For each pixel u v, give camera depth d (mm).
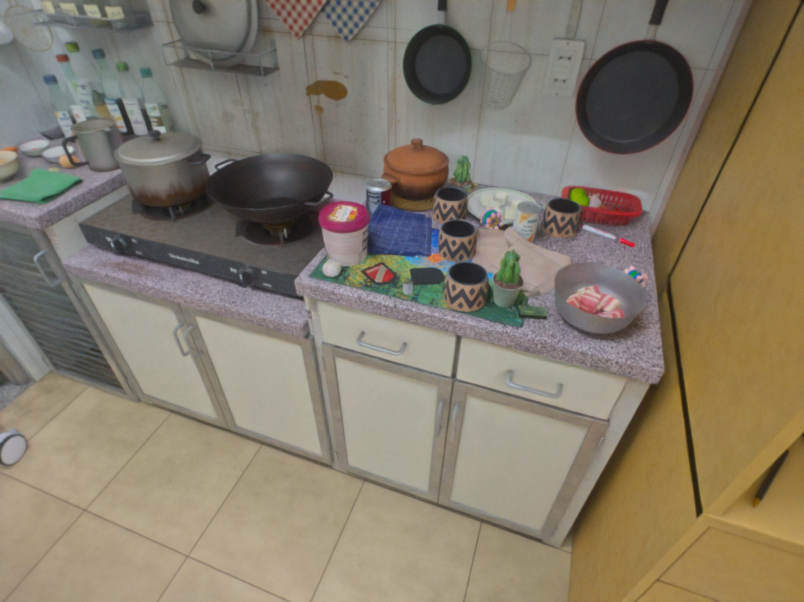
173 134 1315
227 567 1343
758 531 624
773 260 617
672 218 1152
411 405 1176
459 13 1136
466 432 1166
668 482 788
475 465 1243
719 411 667
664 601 827
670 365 915
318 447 1492
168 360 1481
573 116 1190
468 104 1262
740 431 597
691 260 939
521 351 925
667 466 809
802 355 507
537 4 1071
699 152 1059
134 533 1415
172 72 1525
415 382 1113
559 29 1086
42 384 1854
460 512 1470
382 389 1177
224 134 1607
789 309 553
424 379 1084
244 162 1313
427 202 1277
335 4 1202
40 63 1613
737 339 664
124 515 1456
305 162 1332
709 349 751
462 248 1043
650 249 1121
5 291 1605
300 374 1265
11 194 1287
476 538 1410
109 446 1642
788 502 652
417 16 1172
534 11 1081
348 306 1008
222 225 1295
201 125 1617
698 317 830
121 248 1271
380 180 1197
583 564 1211
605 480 1192
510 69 1173
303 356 1197
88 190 1343
